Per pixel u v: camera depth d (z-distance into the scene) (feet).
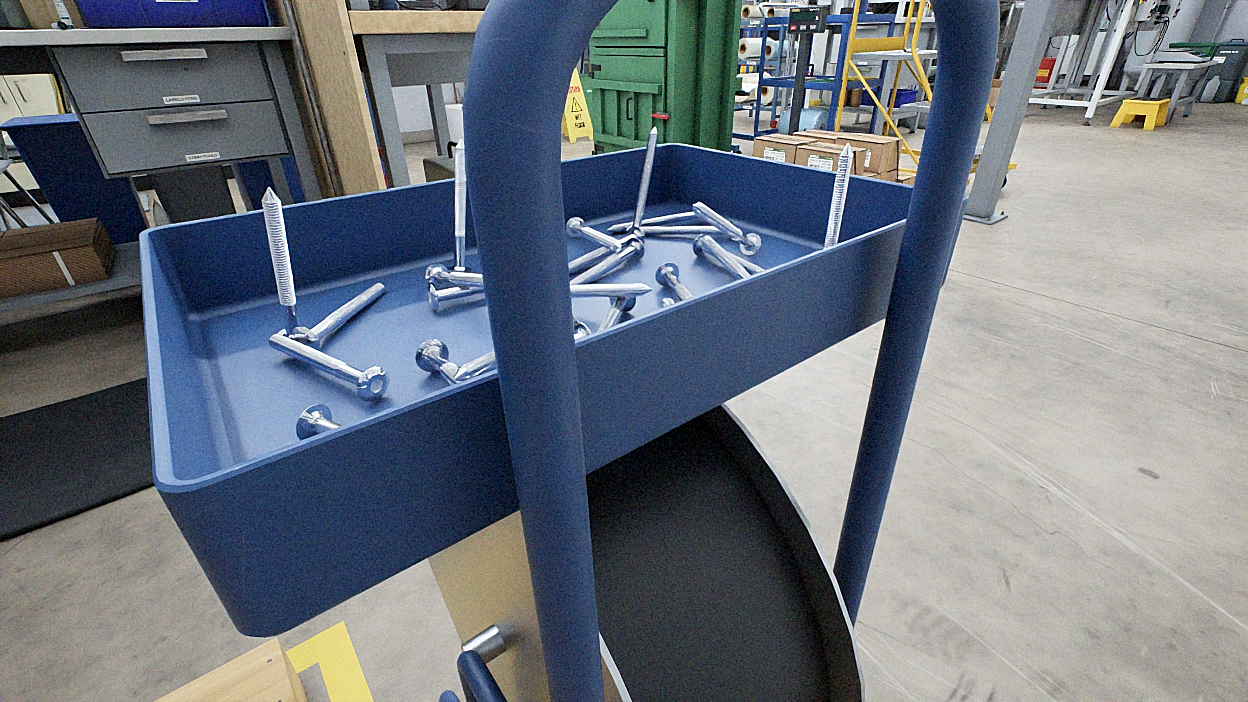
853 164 7.501
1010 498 3.782
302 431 0.740
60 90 7.767
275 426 0.797
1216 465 4.022
